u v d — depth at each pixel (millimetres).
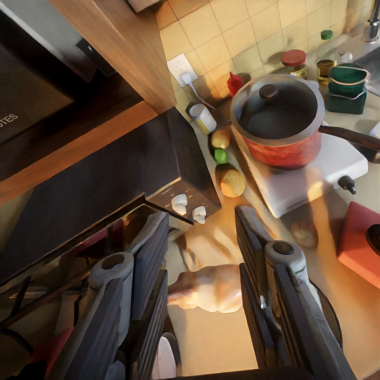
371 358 245
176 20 499
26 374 261
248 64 667
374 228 230
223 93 704
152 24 276
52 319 419
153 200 308
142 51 125
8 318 264
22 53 114
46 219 355
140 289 69
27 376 260
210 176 489
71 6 86
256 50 644
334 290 297
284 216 392
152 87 124
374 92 507
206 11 513
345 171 361
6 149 164
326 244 338
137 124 137
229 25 559
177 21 502
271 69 719
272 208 366
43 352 295
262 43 636
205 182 414
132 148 404
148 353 70
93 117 140
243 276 98
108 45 101
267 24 601
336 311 282
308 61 707
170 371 296
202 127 606
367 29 623
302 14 626
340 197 378
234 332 307
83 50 177
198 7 500
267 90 357
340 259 297
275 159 369
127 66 111
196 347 312
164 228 102
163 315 94
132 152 395
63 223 331
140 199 307
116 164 388
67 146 128
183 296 274
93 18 92
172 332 336
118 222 301
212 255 394
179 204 314
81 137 127
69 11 87
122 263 68
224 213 443
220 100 719
